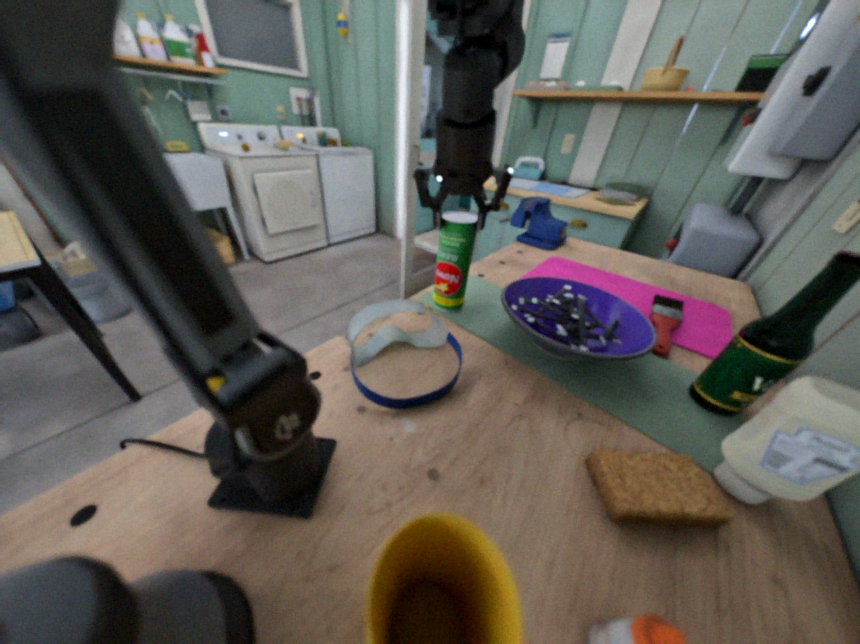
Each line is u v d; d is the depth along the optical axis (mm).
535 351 481
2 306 1504
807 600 237
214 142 2469
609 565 249
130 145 103
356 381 365
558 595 230
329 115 3297
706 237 887
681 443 352
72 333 1743
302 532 254
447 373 428
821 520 289
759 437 269
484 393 401
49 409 1313
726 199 1627
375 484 292
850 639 219
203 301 144
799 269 600
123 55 1885
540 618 219
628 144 1799
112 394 1402
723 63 1440
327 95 3189
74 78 88
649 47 1577
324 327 1955
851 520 282
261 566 233
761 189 1109
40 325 1784
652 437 357
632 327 462
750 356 345
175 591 173
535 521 273
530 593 230
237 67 2518
